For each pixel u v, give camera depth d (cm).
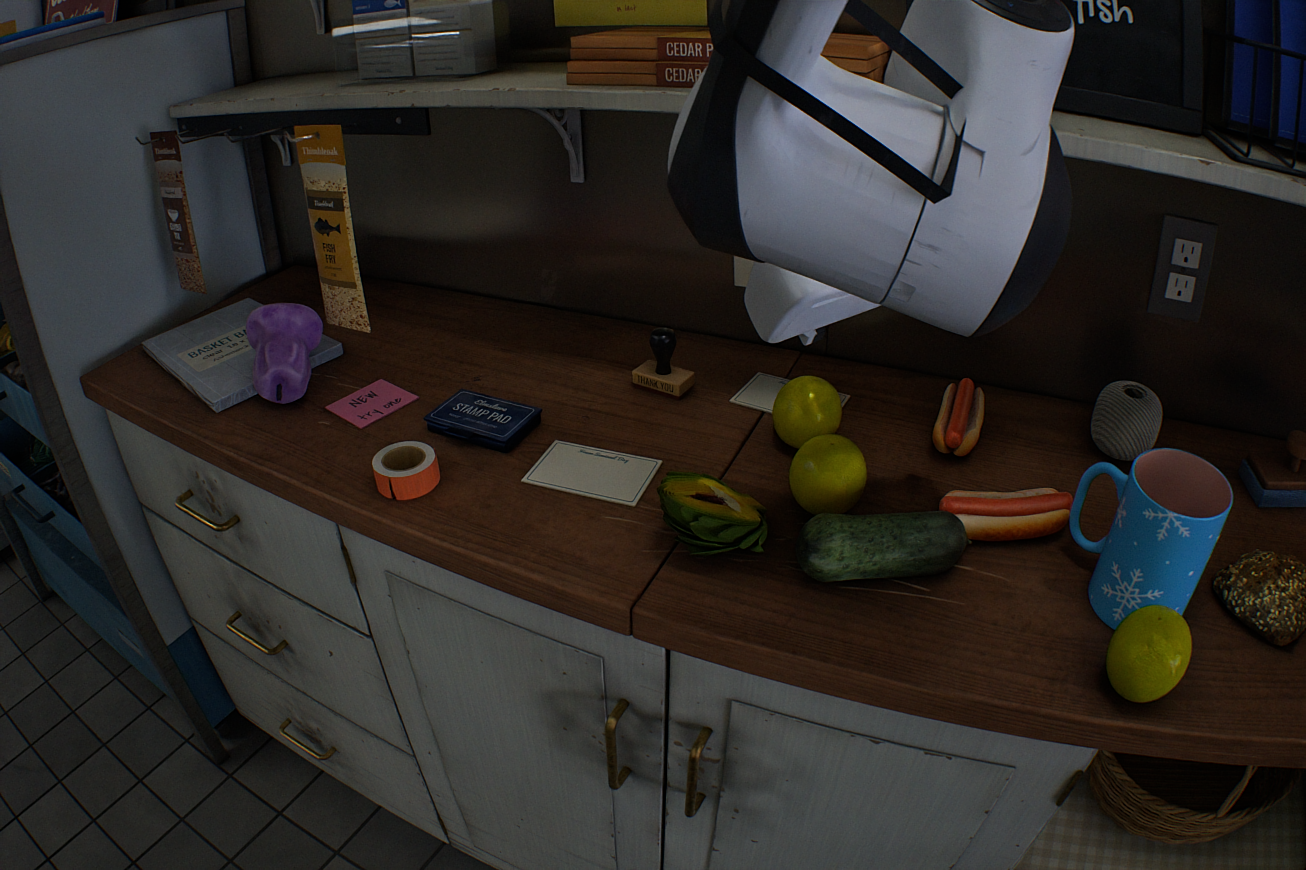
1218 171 46.2
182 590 119.2
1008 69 29.0
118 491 113.6
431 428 84.1
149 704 148.3
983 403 76.6
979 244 29.0
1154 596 45.7
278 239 138.2
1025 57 28.8
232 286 130.7
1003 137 29.0
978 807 53.0
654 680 65.5
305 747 113.7
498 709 80.1
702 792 69.8
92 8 125.1
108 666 157.6
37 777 122.6
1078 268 74.9
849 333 92.4
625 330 104.5
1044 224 28.6
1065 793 47.8
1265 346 64.6
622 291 106.2
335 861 116.8
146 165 110.4
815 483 64.3
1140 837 59.9
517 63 98.1
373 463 74.6
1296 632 40.4
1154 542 45.0
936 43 32.0
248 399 92.8
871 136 27.2
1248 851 50.9
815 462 64.6
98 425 109.1
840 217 30.9
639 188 98.8
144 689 152.4
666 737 69.6
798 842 66.0
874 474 72.2
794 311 47.6
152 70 107.4
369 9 90.6
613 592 61.0
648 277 103.3
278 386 88.0
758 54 26.4
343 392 93.4
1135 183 67.9
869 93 31.1
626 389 90.5
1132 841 59.9
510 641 72.9
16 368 131.9
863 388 86.9
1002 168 28.8
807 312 50.0
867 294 33.4
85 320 104.9
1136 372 74.9
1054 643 49.4
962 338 85.2
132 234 110.5
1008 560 58.7
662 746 69.4
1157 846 57.8
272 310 91.9
